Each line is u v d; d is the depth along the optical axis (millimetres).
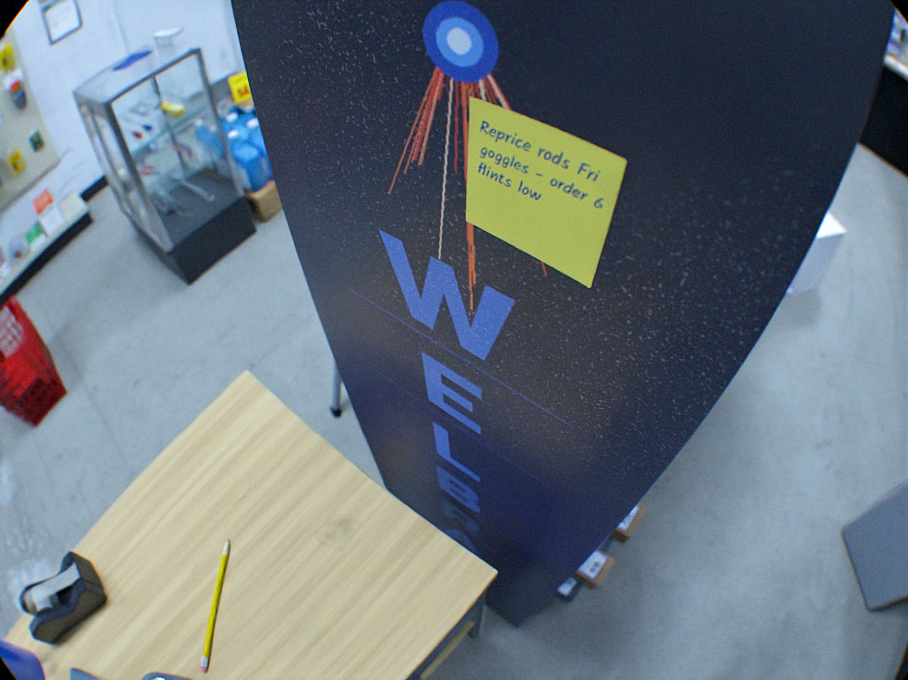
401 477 766
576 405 319
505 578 827
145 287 2026
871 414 1511
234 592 456
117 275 2096
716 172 156
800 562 1216
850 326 1789
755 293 177
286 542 495
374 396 574
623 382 273
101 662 375
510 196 234
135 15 2130
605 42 148
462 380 400
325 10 213
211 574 466
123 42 2151
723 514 1356
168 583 454
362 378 559
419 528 507
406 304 375
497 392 376
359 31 213
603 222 208
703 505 1381
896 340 1732
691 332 215
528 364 324
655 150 168
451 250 295
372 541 498
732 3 106
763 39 108
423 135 242
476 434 456
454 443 509
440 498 702
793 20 96
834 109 106
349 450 1541
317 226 384
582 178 199
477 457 494
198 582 459
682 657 1099
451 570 479
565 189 209
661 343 233
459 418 456
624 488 350
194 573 465
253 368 1735
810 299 1887
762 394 1608
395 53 211
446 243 293
